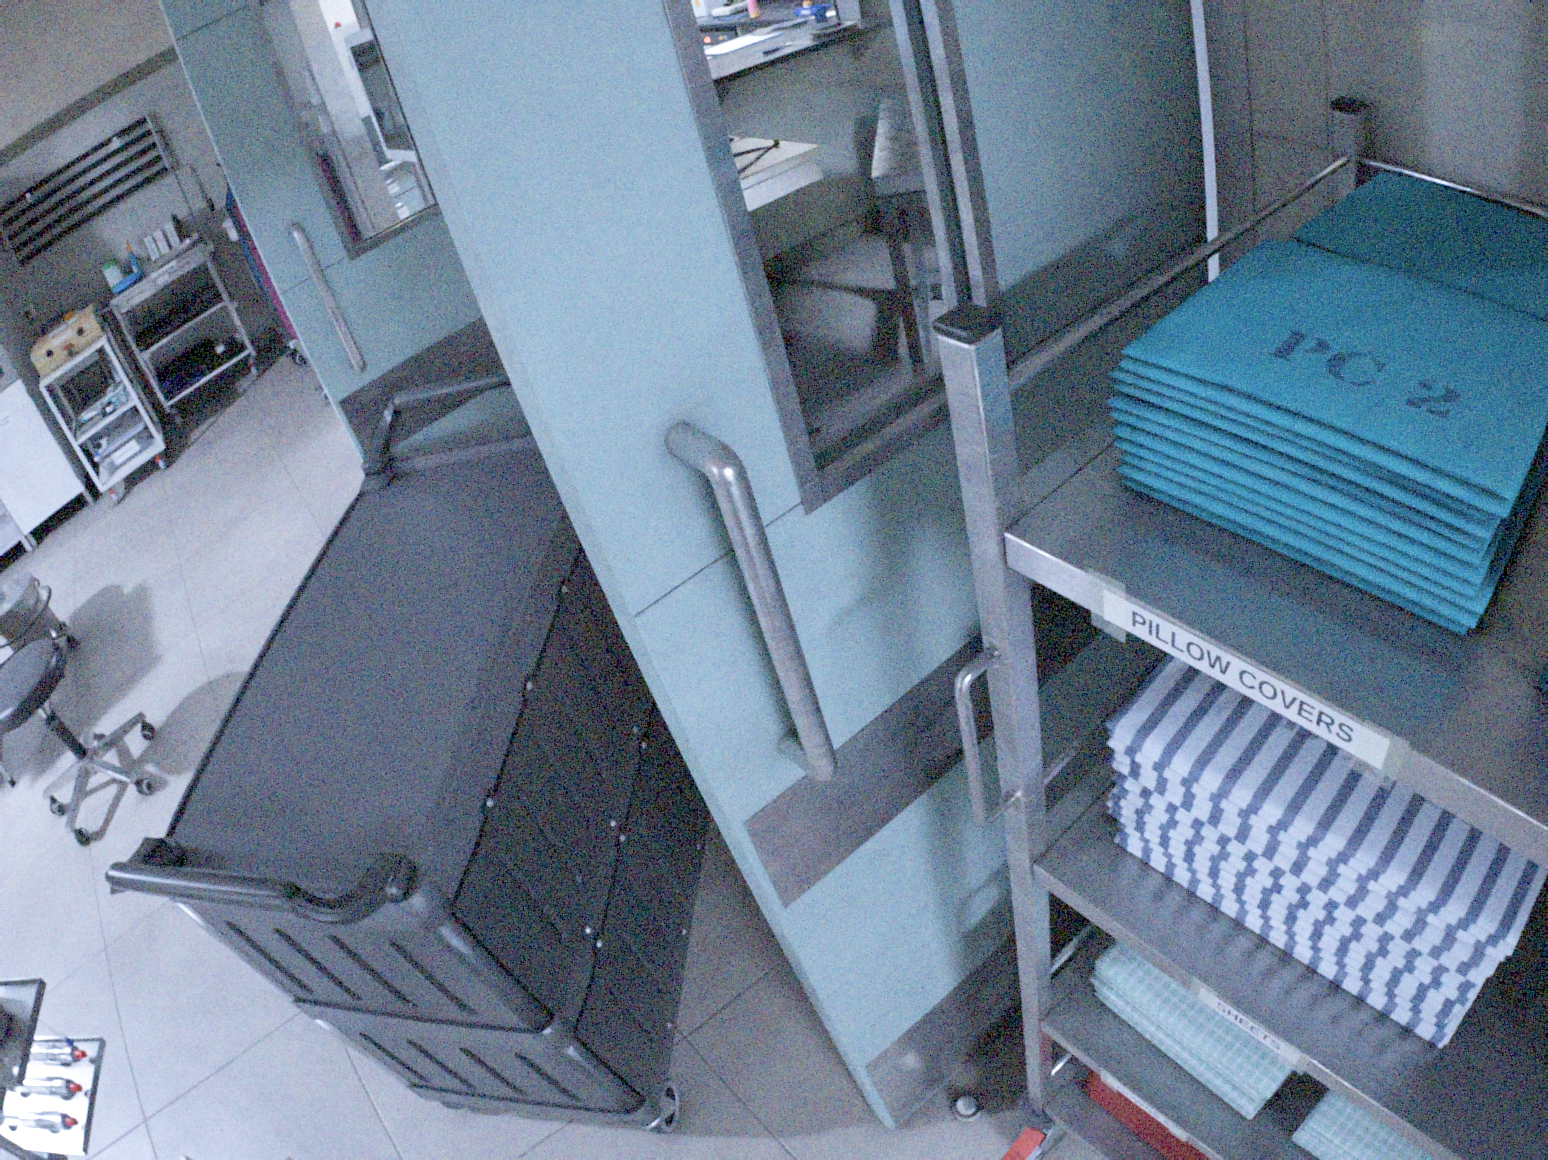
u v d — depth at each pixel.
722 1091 1.511
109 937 1.982
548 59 0.450
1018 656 0.607
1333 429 0.408
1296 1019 0.598
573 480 0.575
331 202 1.550
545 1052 1.162
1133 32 0.721
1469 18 0.555
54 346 3.633
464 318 1.830
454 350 1.844
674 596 0.662
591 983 1.226
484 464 1.567
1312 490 0.430
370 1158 1.476
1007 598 0.571
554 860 1.182
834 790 0.872
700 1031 1.609
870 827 0.937
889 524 0.773
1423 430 0.384
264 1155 1.486
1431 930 0.496
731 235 0.569
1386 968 0.549
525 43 0.438
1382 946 0.548
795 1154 1.398
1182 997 0.863
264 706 1.214
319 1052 1.672
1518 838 0.334
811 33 3.440
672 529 0.637
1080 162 0.744
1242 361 0.453
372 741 1.115
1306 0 0.668
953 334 0.465
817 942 0.972
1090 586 0.502
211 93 1.309
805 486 0.695
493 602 1.273
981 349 0.468
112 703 2.777
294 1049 1.683
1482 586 0.385
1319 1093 0.824
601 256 0.523
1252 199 0.850
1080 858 0.755
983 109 0.654
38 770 2.590
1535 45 0.520
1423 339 0.436
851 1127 1.418
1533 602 0.406
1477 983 0.478
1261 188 0.836
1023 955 0.890
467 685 1.157
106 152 4.014
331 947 1.019
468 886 0.984
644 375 0.575
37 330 4.143
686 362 0.591
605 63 0.471
